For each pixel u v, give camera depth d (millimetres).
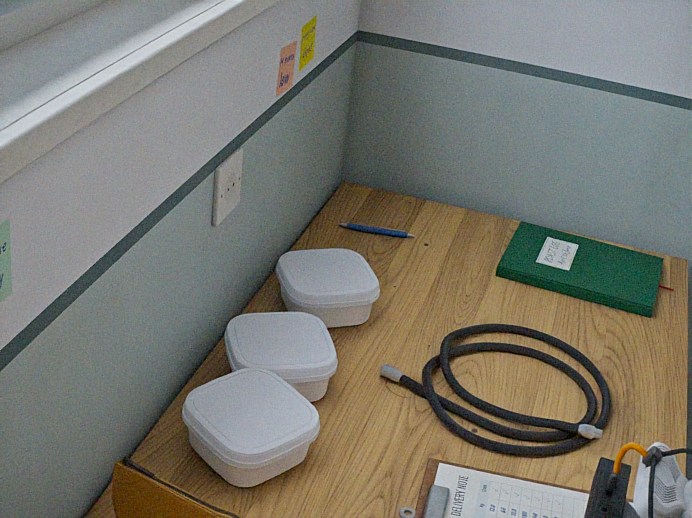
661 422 1475
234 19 1282
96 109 982
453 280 1784
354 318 1609
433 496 1263
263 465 1235
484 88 1964
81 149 1017
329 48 1819
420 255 1852
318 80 1796
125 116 1097
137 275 1224
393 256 1838
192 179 1328
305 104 1752
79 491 1187
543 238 1918
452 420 1406
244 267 1626
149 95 1144
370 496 1276
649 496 799
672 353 1647
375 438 1380
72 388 1114
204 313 1489
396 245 1876
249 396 1307
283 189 1739
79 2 1176
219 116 1372
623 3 1820
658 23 1817
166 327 1354
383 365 1502
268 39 1492
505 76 1942
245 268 1632
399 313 1670
